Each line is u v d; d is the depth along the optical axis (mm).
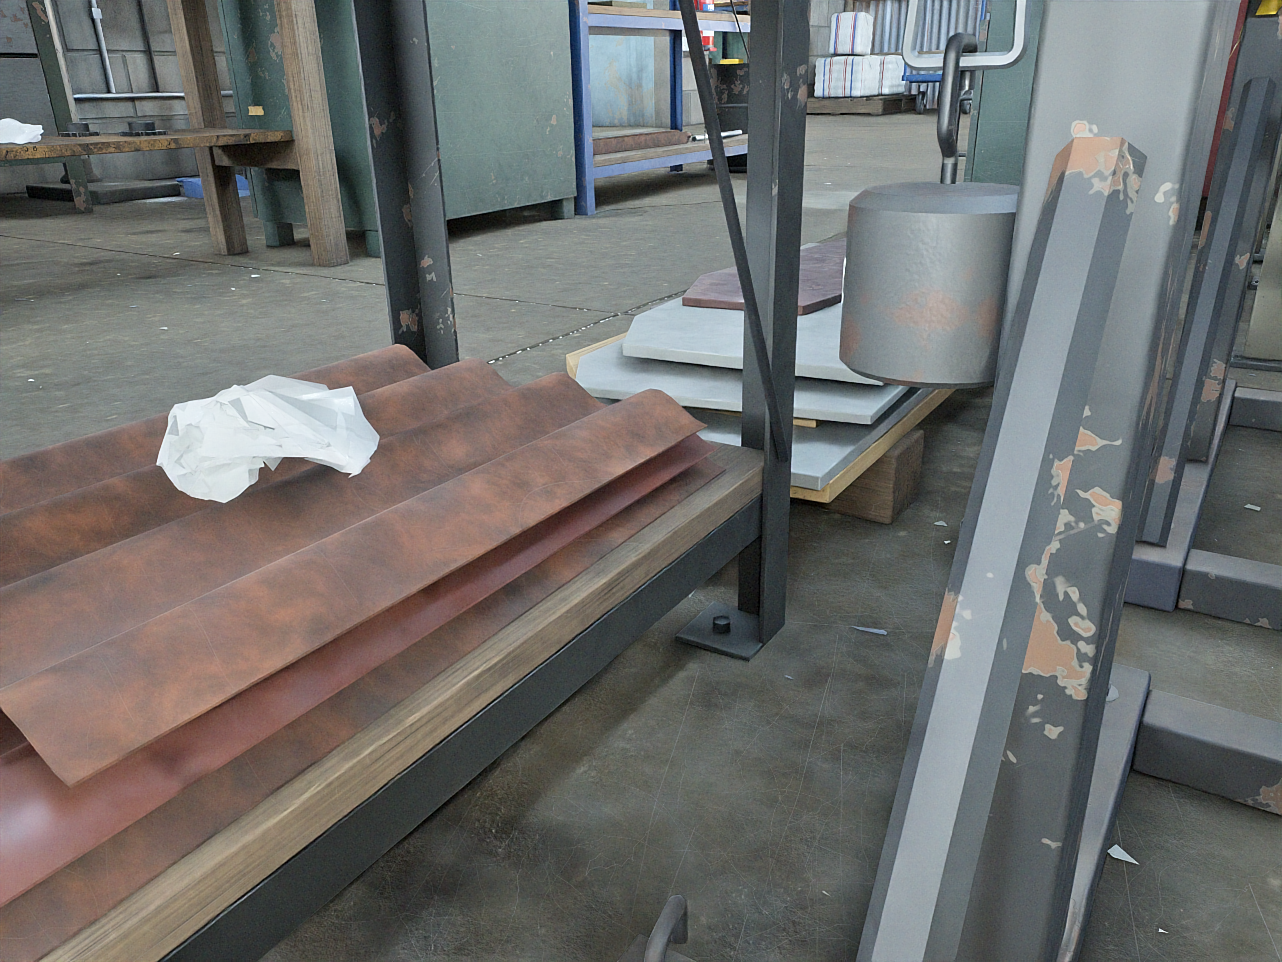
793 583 806
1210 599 743
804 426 857
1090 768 380
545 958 470
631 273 2061
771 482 672
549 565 522
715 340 932
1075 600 307
